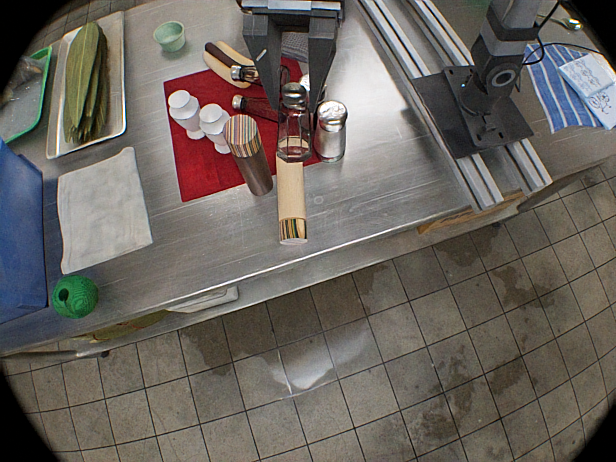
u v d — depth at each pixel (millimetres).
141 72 635
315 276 1123
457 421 1148
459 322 1266
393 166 564
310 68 297
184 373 1200
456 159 523
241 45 655
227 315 1272
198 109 518
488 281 1319
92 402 1152
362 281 1317
